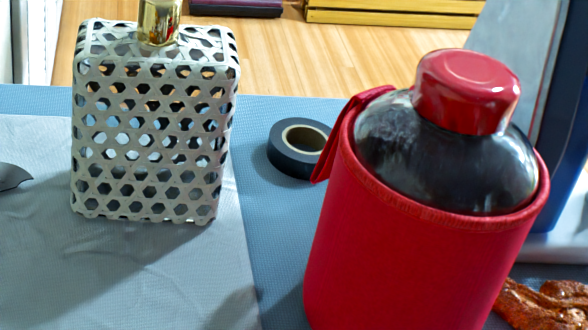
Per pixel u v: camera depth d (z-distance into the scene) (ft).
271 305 1.696
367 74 7.715
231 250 1.811
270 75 7.639
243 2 8.489
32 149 2.108
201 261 1.782
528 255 1.793
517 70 1.625
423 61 1.332
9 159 2.069
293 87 7.472
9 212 1.899
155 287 1.715
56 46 7.965
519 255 1.794
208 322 1.636
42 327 1.609
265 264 1.796
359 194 1.369
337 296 1.496
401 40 8.313
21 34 3.536
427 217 1.272
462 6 8.461
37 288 1.701
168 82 1.636
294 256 1.821
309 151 2.157
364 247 1.393
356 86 7.525
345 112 1.570
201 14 8.652
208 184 1.788
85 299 1.680
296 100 2.366
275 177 2.059
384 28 8.524
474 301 1.378
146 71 1.631
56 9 7.693
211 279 1.736
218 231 1.862
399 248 1.337
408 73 7.757
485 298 1.389
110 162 1.768
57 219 1.884
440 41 8.323
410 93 1.356
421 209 1.273
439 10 8.479
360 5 8.480
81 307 1.661
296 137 2.172
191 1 8.503
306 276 1.638
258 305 1.694
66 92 2.361
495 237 1.279
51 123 2.213
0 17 3.155
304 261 1.808
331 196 1.480
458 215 1.261
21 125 2.199
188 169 1.766
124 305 1.670
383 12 8.590
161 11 1.613
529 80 1.578
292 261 1.807
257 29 8.408
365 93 1.519
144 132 1.714
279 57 7.932
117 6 8.744
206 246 1.821
